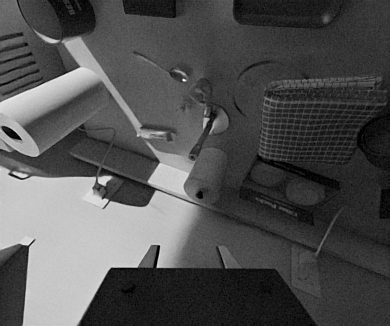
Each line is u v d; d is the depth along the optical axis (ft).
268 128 1.220
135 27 1.290
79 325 0.240
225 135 1.630
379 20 0.917
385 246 1.823
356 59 1.032
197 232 1.795
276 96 1.072
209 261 1.638
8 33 1.421
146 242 1.674
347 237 1.831
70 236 1.625
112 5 1.249
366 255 1.736
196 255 1.657
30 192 1.841
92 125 2.117
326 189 1.644
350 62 1.048
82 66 1.641
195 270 0.350
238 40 1.147
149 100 1.647
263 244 1.800
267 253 1.748
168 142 1.906
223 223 1.890
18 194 1.813
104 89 1.688
